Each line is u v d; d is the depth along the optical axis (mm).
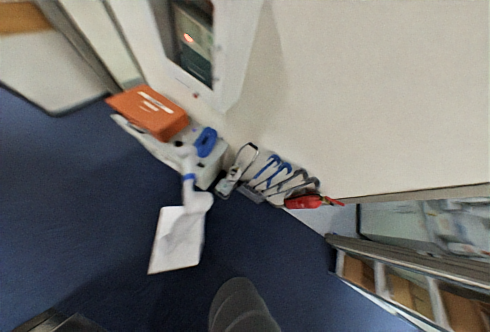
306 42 392
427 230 1488
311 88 480
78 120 1515
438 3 253
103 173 1385
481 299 992
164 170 1601
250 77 569
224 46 358
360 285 1458
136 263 1189
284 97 560
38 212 1120
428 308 1163
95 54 1366
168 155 960
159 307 1125
